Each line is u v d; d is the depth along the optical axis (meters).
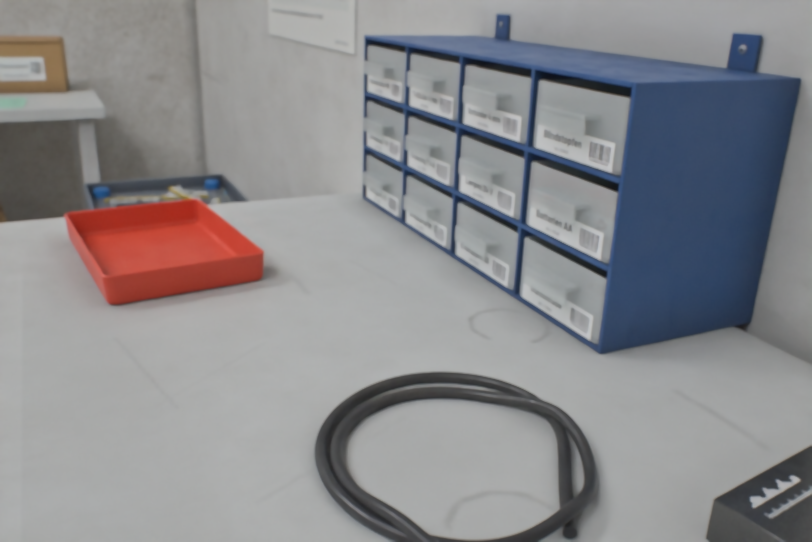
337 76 1.540
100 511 0.413
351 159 1.527
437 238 0.847
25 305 0.667
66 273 0.742
